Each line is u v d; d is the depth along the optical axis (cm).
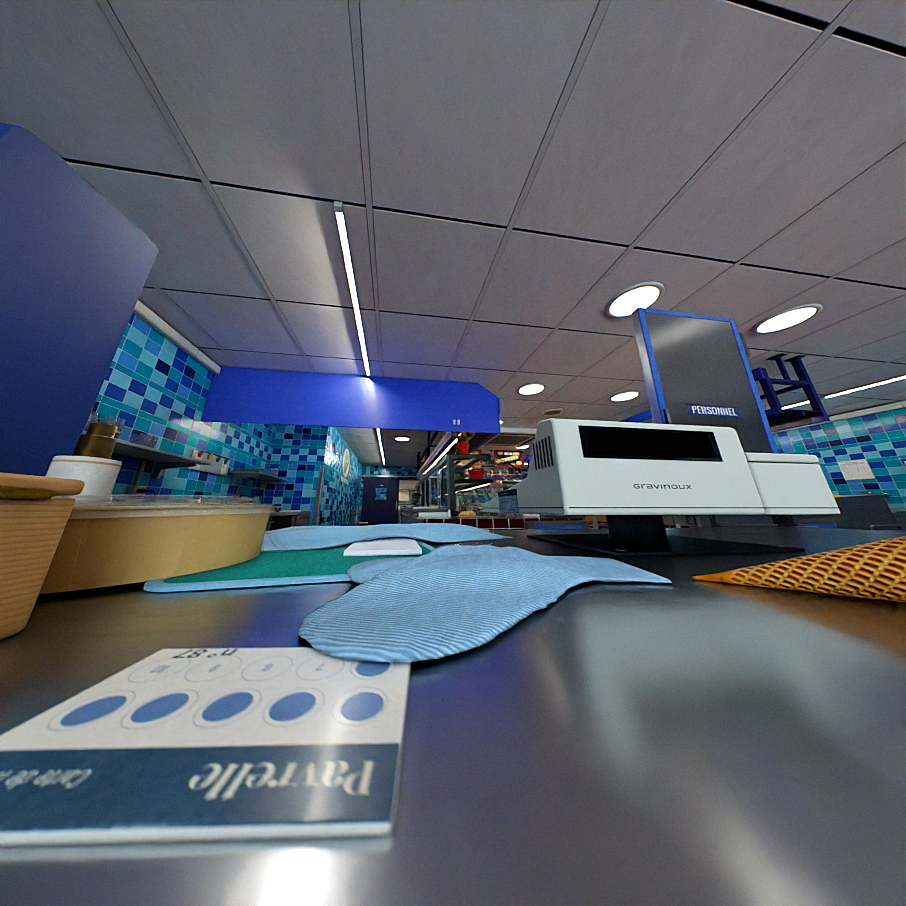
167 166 97.1
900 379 256.9
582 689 7.4
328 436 367.0
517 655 9.1
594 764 5.2
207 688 7.2
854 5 65.9
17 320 44.4
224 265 136.7
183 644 9.9
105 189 104.1
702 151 93.0
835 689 7.4
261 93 80.0
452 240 123.8
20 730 5.8
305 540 37.3
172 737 5.7
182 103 82.0
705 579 18.5
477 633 10.0
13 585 10.3
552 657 9.0
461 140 90.2
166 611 13.0
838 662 8.7
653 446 31.1
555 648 9.6
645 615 12.6
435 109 83.2
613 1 65.5
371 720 6.1
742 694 7.2
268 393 231.3
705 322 96.3
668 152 93.2
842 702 6.9
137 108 83.0
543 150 92.6
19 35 70.2
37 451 47.6
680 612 12.9
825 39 70.7
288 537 38.5
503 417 364.3
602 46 71.8
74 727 5.9
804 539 43.6
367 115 84.5
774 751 5.5
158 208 110.7
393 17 67.6
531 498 34.2
